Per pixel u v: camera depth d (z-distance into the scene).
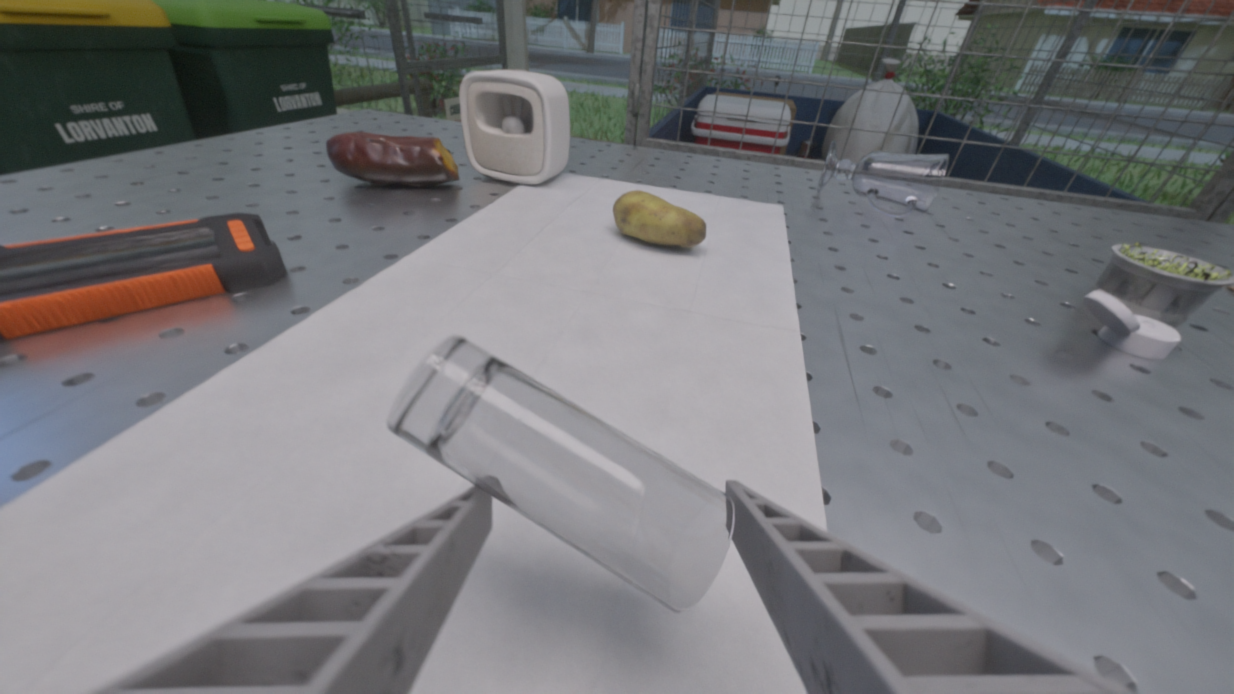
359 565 0.103
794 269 0.454
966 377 0.324
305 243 0.422
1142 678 0.173
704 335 0.344
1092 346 0.373
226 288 0.342
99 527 0.191
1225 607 0.199
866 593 0.093
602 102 6.764
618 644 0.169
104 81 1.358
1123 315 0.344
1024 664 0.074
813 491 0.232
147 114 1.454
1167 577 0.212
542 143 0.572
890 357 0.338
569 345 0.321
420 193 0.557
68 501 0.200
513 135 0.583
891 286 0.438
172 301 0.325
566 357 0.309
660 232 0.442
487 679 0.157
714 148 1.093
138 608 0.168
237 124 1.772
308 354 0.292
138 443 0.227
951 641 0.079
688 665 0.165
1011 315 0.407
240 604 0.171
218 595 0.173
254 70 1.750
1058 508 0.236
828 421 0.276
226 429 0.238
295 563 0.185
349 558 0.102
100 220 0.430
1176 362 0.362
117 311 0.309
